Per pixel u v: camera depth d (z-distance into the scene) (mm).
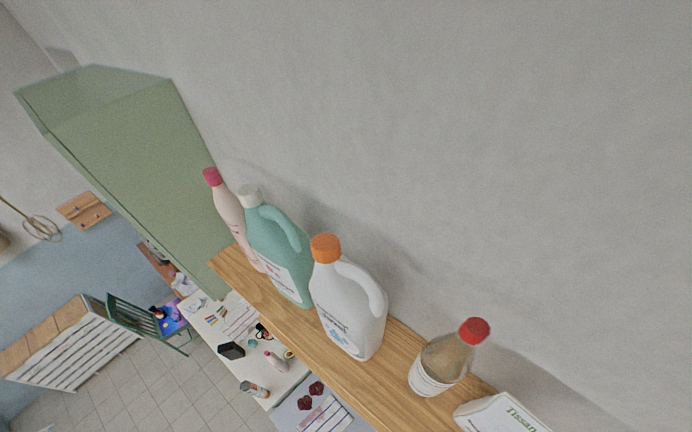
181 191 600
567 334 272
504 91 159
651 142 127
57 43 820
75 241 1838
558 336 283
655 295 182
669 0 91
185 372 2340
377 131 251
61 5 532
